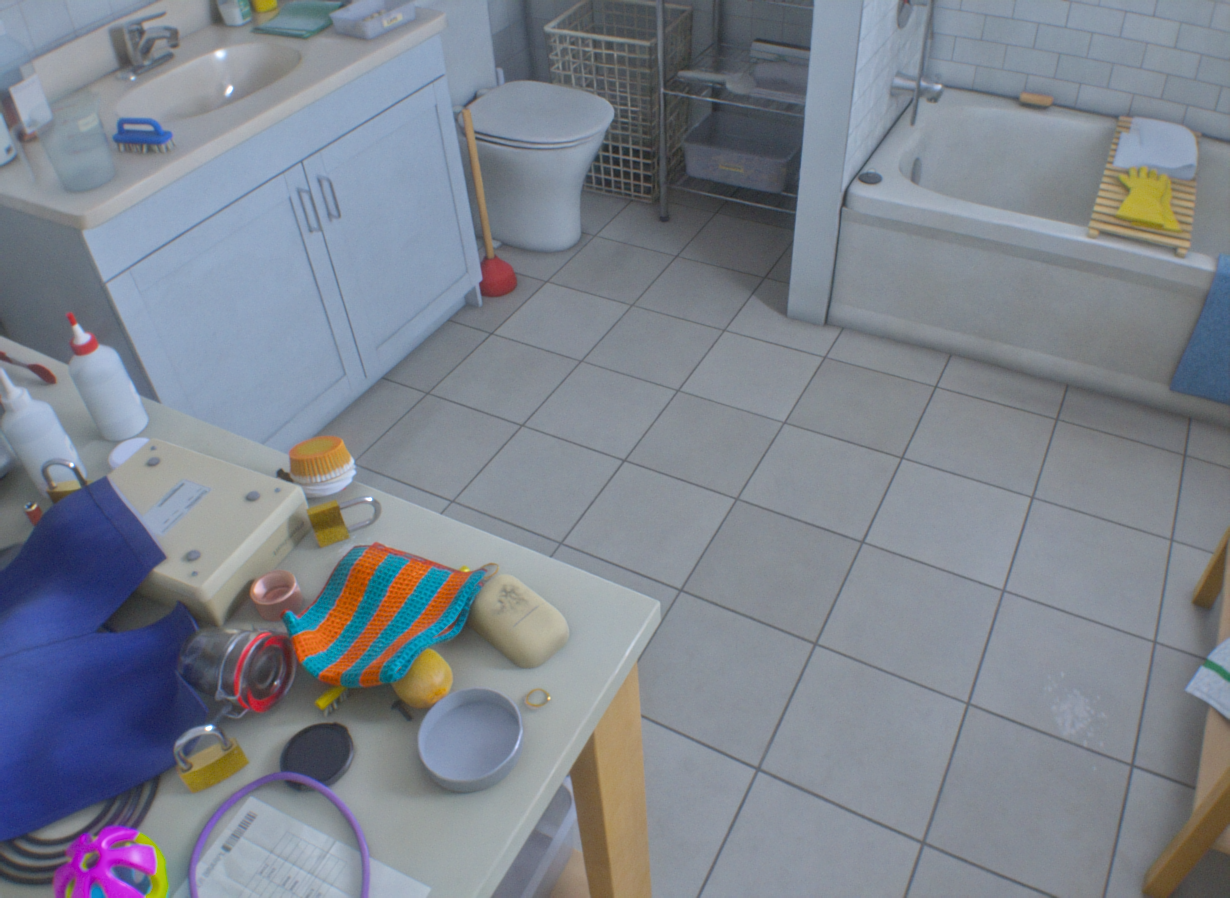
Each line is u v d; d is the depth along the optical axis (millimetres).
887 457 2335
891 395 2508
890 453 2345
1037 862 1593
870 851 1623
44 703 824
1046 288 2389
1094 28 2632
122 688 849
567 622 896
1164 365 2363
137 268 1787
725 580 2066
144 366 1866
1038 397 2481
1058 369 2501
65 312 1886
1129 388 2437
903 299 2601
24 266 1855
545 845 1348
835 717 1814
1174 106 2652
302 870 730
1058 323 2432
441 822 757
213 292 1973
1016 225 2319
